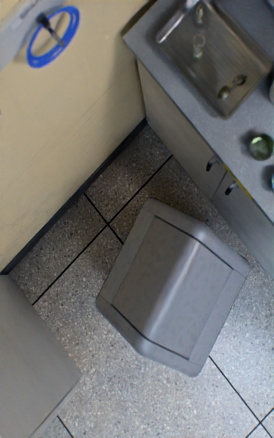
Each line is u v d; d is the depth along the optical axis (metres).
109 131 1.834
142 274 1.332
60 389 1.740
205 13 1.232
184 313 1.285
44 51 1.064
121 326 1.312
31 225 1.930
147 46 1.239
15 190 1.526
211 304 1.349
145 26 1.244
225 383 2.032
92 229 2.127
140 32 1.244
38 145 1.410
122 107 1.749
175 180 2.114
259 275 2.054
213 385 2.036
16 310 1.900
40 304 2.121
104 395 2.069
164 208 1.378
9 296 1.940
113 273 1.435
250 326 2.042
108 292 1.416
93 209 2.134
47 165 1.585
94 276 2.111
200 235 1.244
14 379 1.467
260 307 2.044
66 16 1.031
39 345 1.859
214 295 1.345
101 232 2.124
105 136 1.841
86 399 2.074
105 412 2.064
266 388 2.017
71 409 2.076
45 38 1.030
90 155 1.867
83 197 2.142
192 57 1.226
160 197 2.114
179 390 2.046
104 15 1.156
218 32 1.226
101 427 2.060
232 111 1.174
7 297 1.911
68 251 2.129
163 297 1.240
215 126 1.210
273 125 1.198
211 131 1.209
